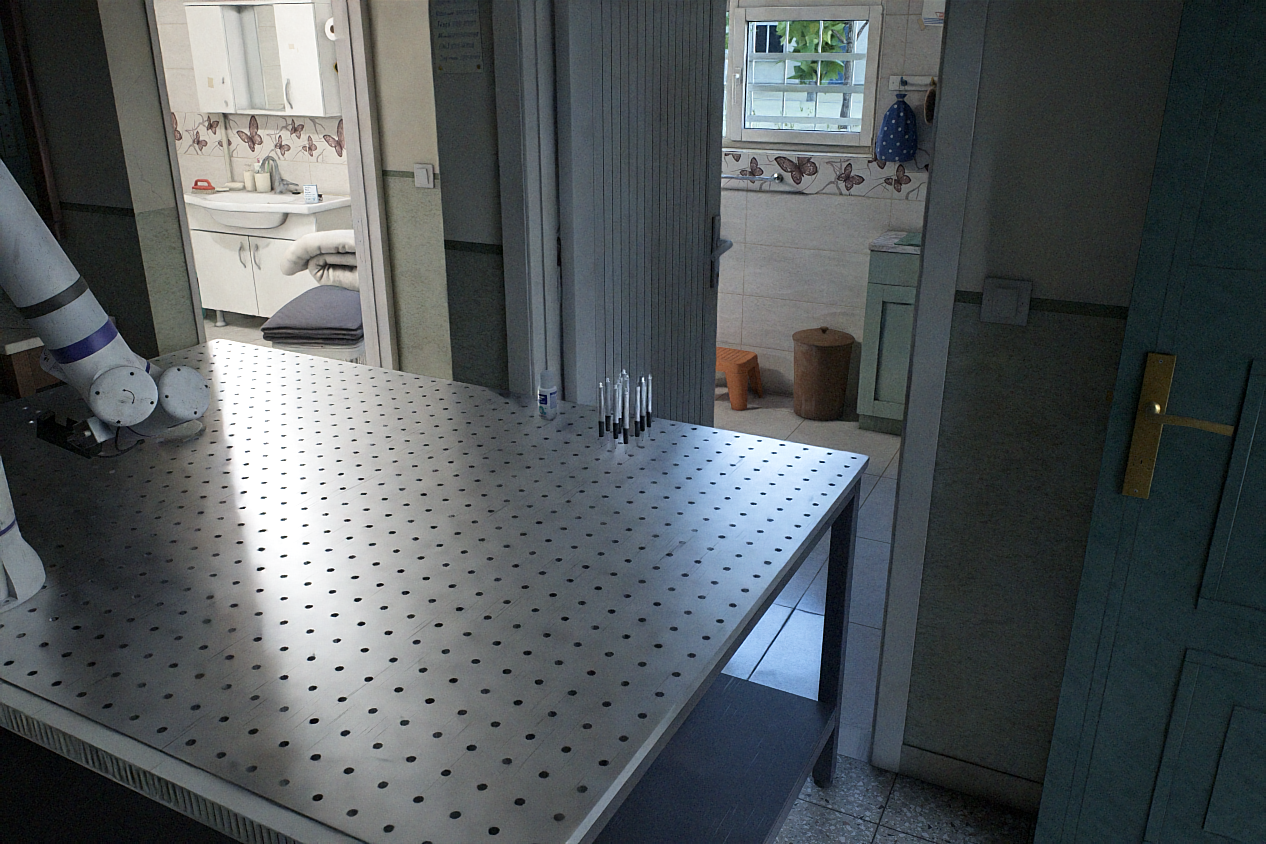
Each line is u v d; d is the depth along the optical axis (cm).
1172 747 185.7
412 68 363.8
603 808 113.6
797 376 457.3
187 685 132.2
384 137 379.1
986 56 180.0
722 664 146.3
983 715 222.0
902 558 217.9
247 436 216.3
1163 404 168.0
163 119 296.2
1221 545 170.6
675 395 314.0
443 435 216.8
